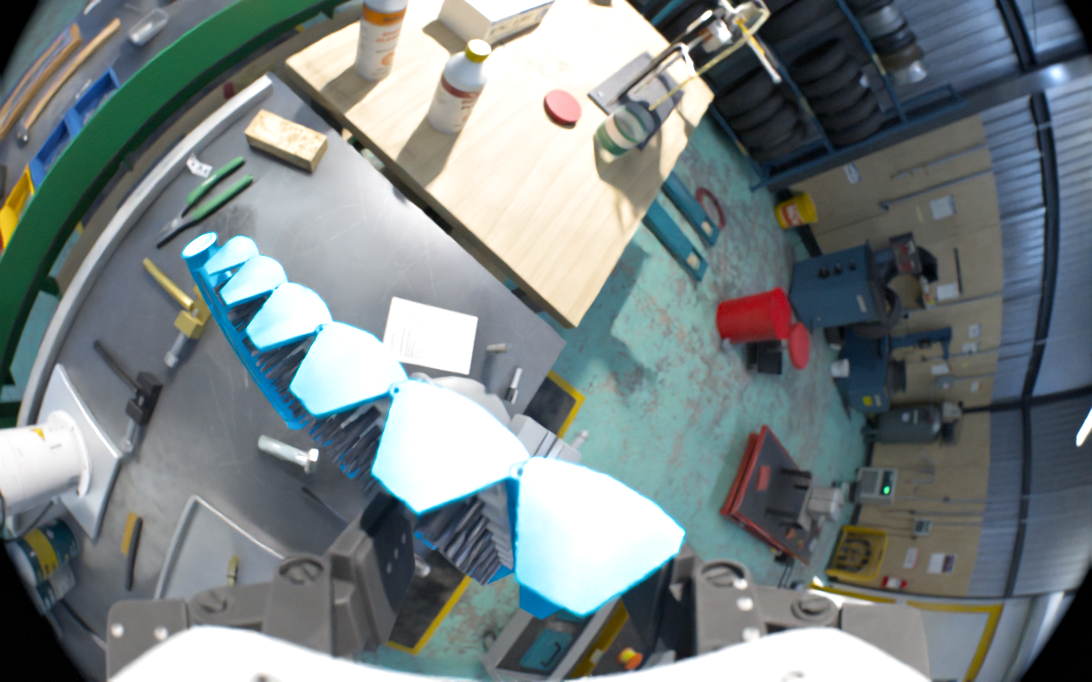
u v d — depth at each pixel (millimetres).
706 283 2235
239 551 273
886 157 2074
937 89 1263
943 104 1308
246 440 322
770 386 2515
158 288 278
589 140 681
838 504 1679
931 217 2064
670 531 56
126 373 232
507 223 559
